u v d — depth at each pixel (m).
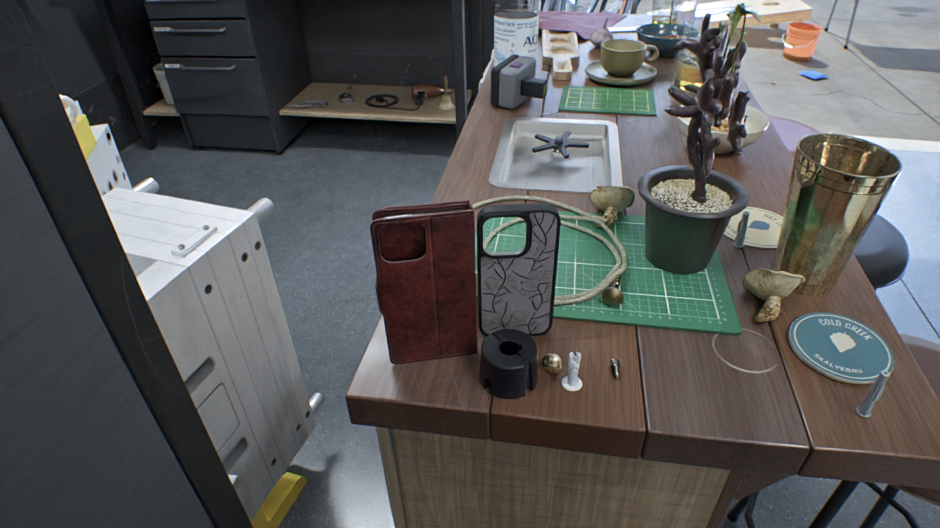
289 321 2.011
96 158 1.382
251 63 2.757
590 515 0.673
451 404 0.523
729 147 0.889
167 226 1.076
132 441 0.415
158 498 0.448
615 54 1.166
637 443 0.508
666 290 0.645
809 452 0.485
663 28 1.388
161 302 0.929
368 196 2.719
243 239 1.093
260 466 1.284
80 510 0.367
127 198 1.166
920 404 0.511
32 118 0.311
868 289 0.646
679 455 0.509
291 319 2.019
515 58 1.113
